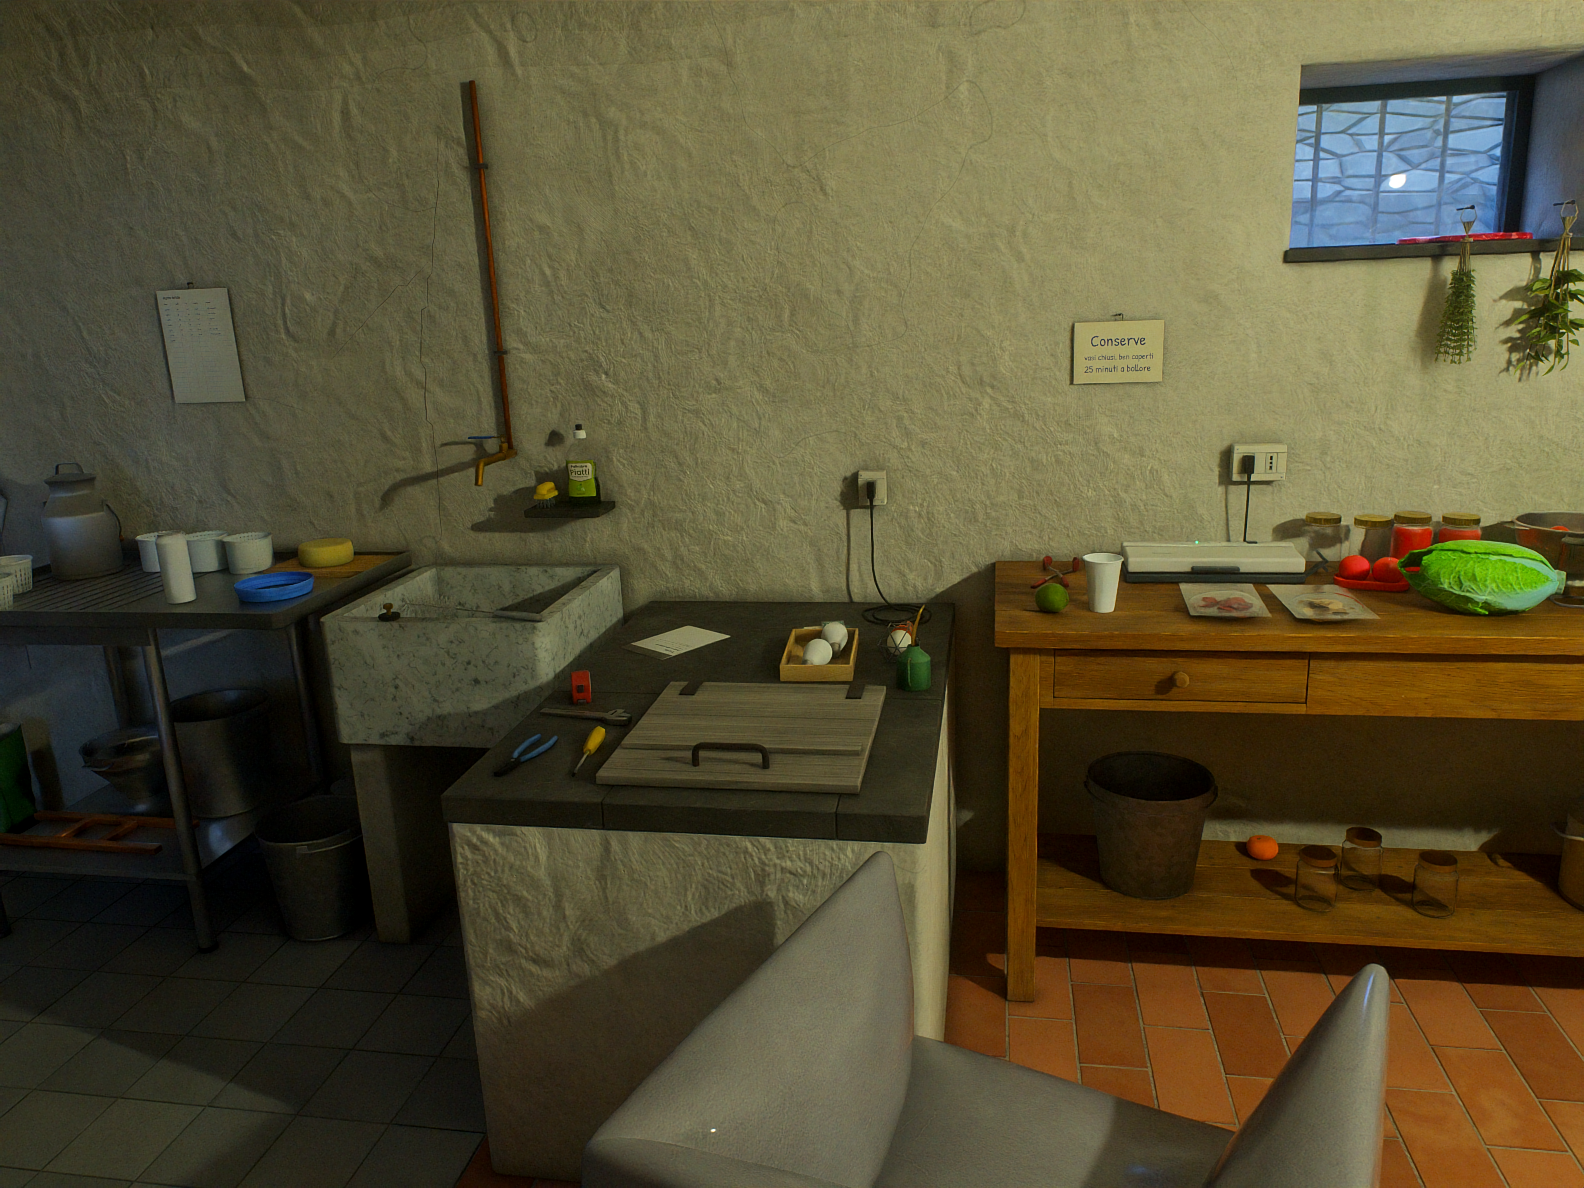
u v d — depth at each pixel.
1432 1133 2.071
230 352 3.040
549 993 1.943
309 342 3.004
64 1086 2.356
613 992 1.919
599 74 2.700
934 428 2.777
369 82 2.798
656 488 2.938
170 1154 2.153
